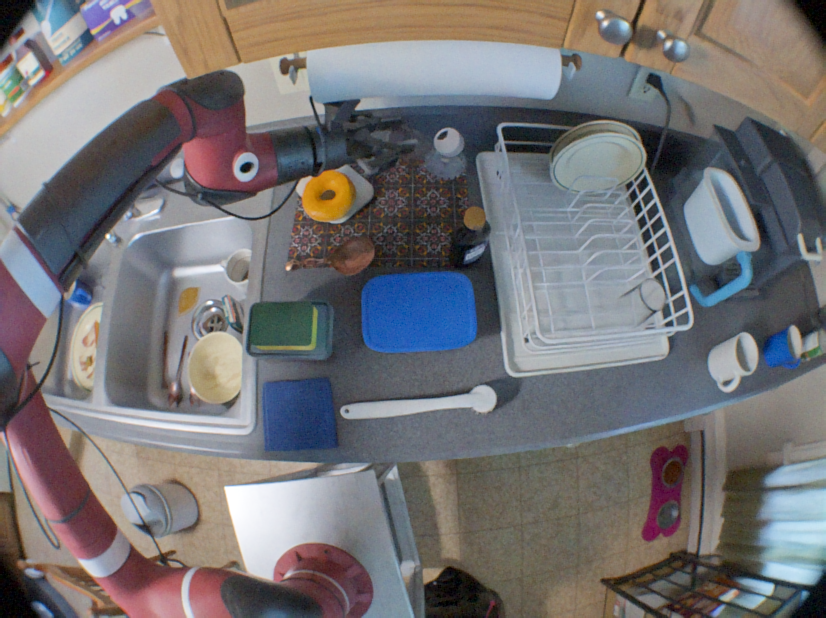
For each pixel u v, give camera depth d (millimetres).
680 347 638
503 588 1245
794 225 403
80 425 583
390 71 360
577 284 672
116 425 591
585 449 1430
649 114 672
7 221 694
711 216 489
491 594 1130
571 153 589
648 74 555
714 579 787
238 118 375
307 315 549
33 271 175
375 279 619
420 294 612
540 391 620
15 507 1142
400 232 713
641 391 614
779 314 654
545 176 749
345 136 537
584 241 700
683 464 1373
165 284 873
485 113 694
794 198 394
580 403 611
